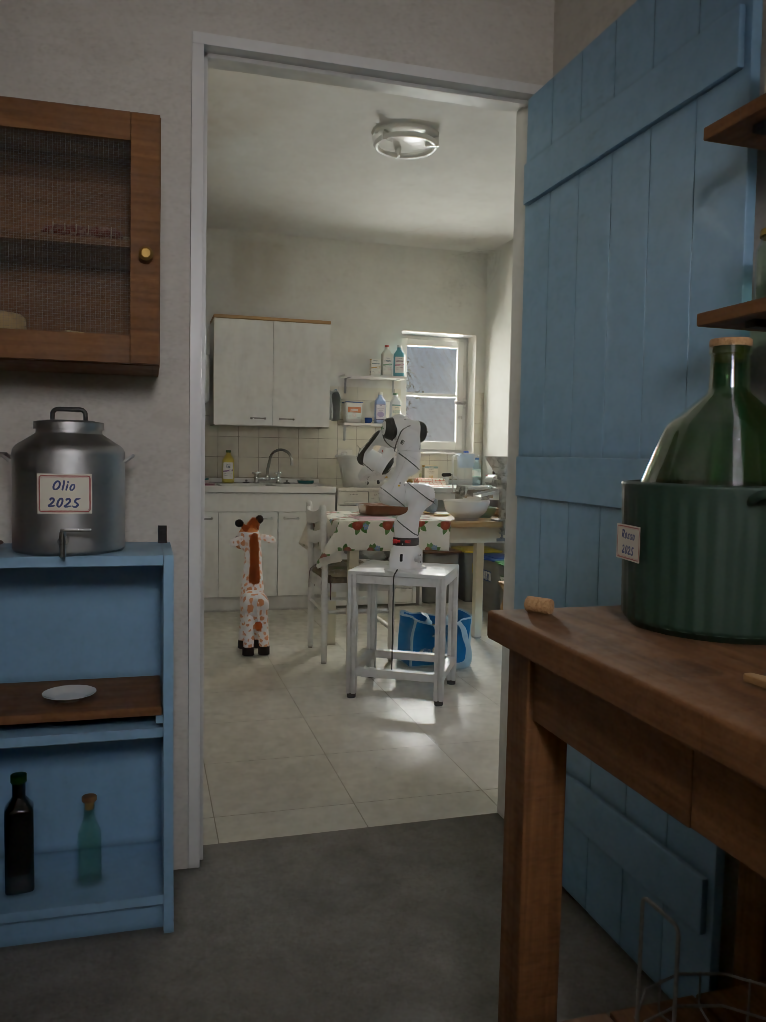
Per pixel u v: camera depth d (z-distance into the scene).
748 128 1.272
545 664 1.087
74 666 2.003
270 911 1.938
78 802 2.027
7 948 1.768
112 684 1.963
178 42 1.993
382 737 3.155
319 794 2.615
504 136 4.113
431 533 4.175
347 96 3.685
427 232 5.925
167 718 1.809
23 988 1.637
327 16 2.089
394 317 6.334
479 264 6.498
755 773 0.710
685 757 0.866
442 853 2.240
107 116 1.699
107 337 1.728
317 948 1.796
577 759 1.989
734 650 1.030
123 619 2.028
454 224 5.705
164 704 1.805
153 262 1.743
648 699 0.863
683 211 1.596
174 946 1.791
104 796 2.043
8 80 1.895
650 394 1.703
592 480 1.898
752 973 1.382
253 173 4.733
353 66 2.112
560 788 1.231
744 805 0.779
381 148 4.188
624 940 1.789
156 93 1.987
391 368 6.225
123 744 2.048
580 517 1.978
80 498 1.740
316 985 1.669
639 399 1.741
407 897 2.012
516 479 2.289
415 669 4.169
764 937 1.359
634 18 1.754
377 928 1.877
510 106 2.335
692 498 1.066
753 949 1.381
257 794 2.605
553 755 1.224
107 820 2.049
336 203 5.276
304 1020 1.564
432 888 2.057
